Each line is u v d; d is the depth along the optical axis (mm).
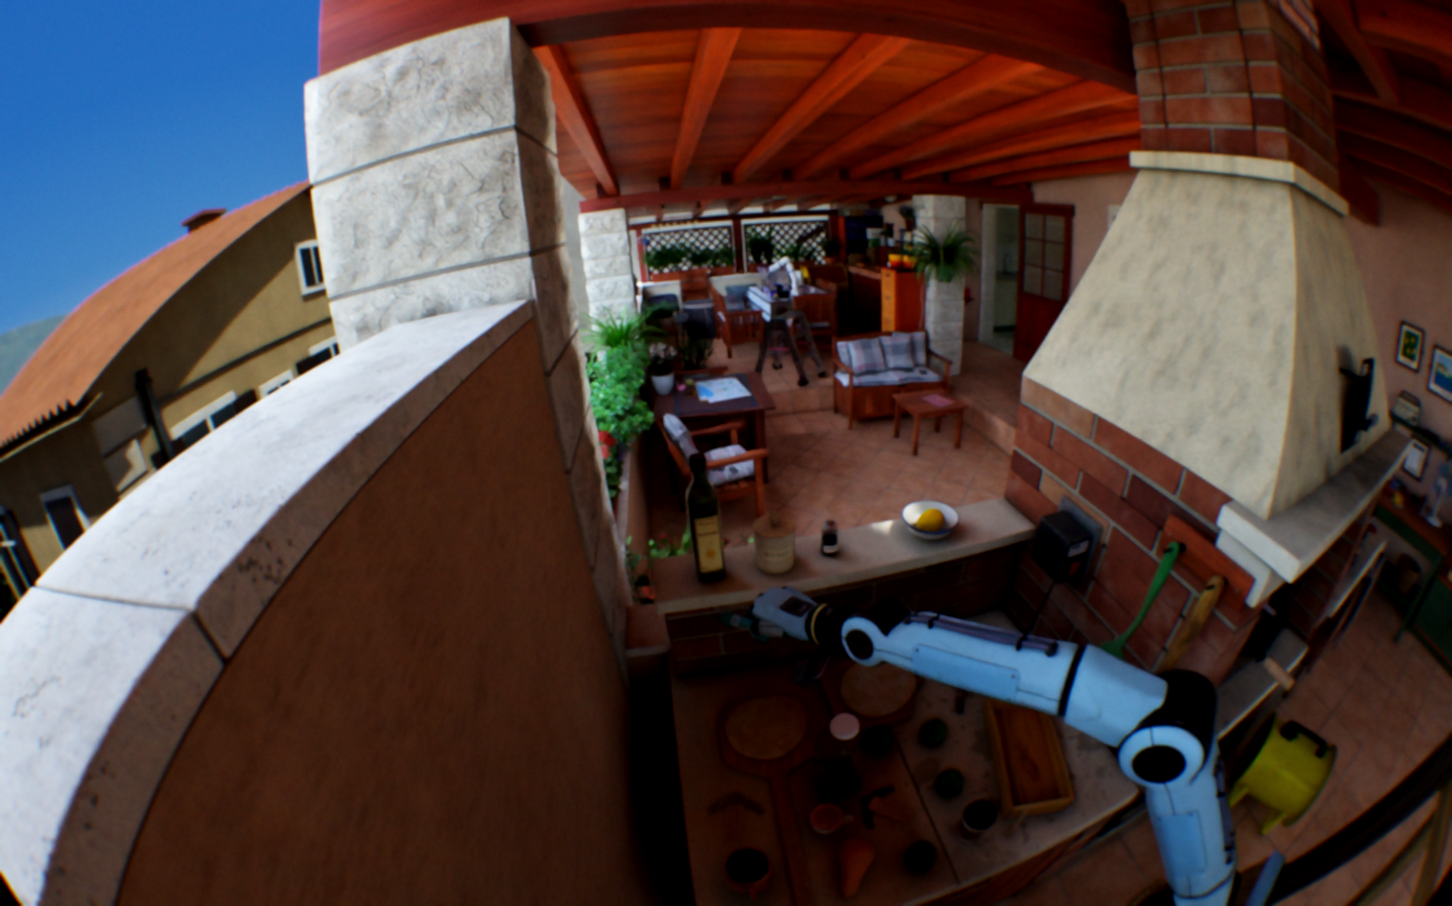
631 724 1274
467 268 863
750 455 3562
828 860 767
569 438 1044
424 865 242
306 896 127
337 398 416
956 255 4942
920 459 4662
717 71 1749
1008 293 7442
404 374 464
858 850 730
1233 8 434
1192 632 600
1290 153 483
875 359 5385
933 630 528
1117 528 883
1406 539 1049
